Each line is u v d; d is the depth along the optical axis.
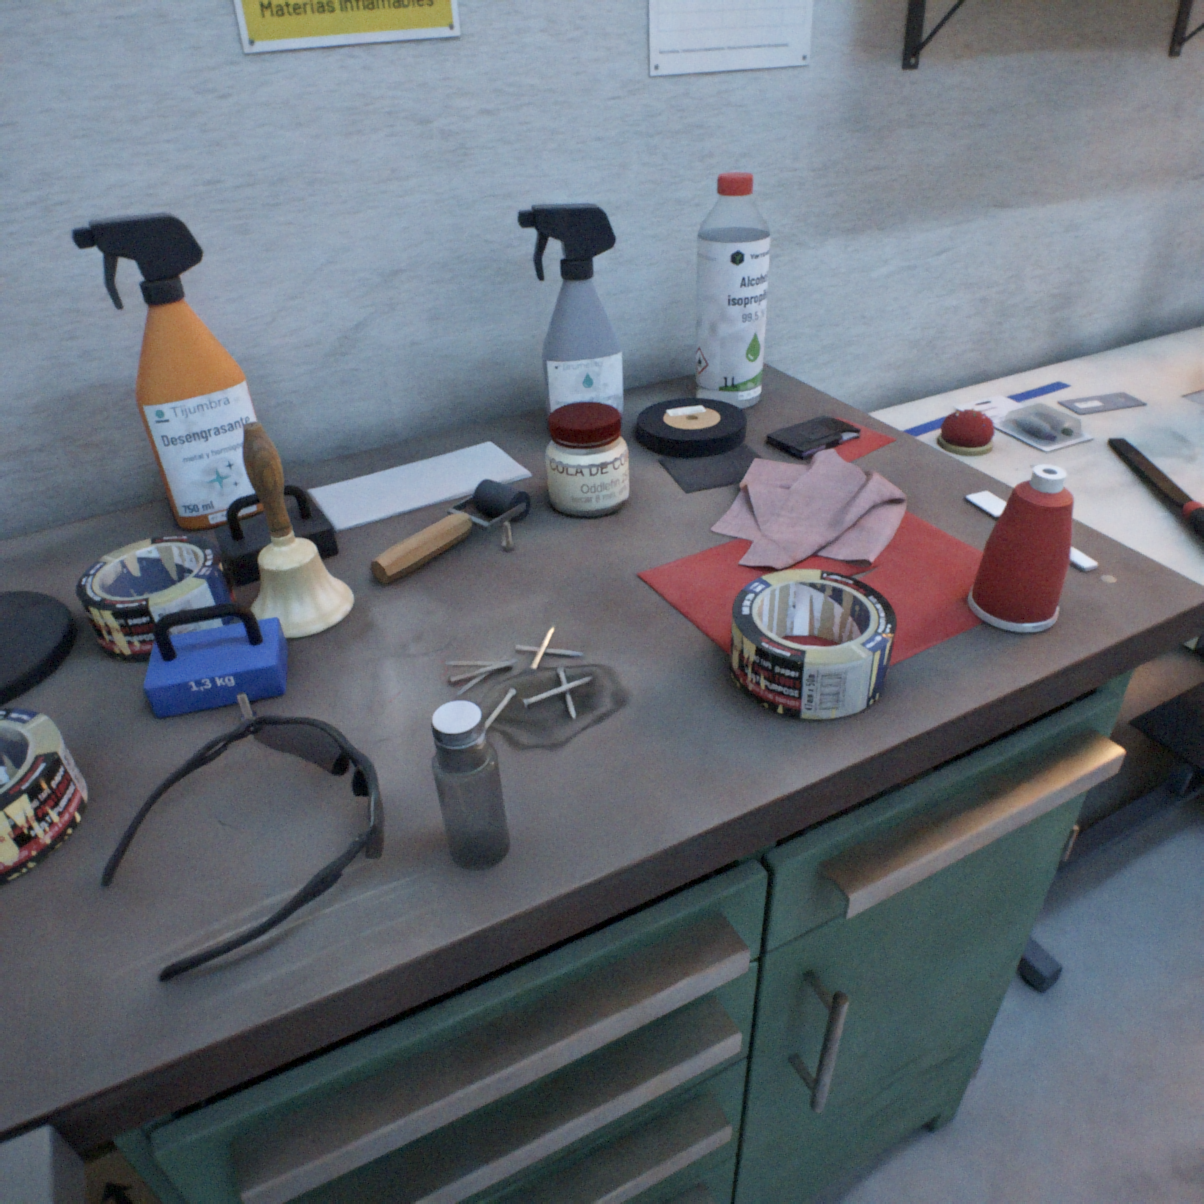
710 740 0.573
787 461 0.900
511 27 0.842
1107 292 1.434
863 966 0.742
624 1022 0.535
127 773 0.568
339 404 0.951
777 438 0.919
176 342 0.747
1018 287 1.333
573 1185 0.667
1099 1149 1.166
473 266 0.943
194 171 0.782
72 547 0.817
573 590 0.723
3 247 0.743
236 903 0.482
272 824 0.529
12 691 0.632
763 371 1.111
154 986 0.441
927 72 1.075
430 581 0.742
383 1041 0.505
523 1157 0.564
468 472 0.901
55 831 0.512
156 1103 0.417
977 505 0.807
